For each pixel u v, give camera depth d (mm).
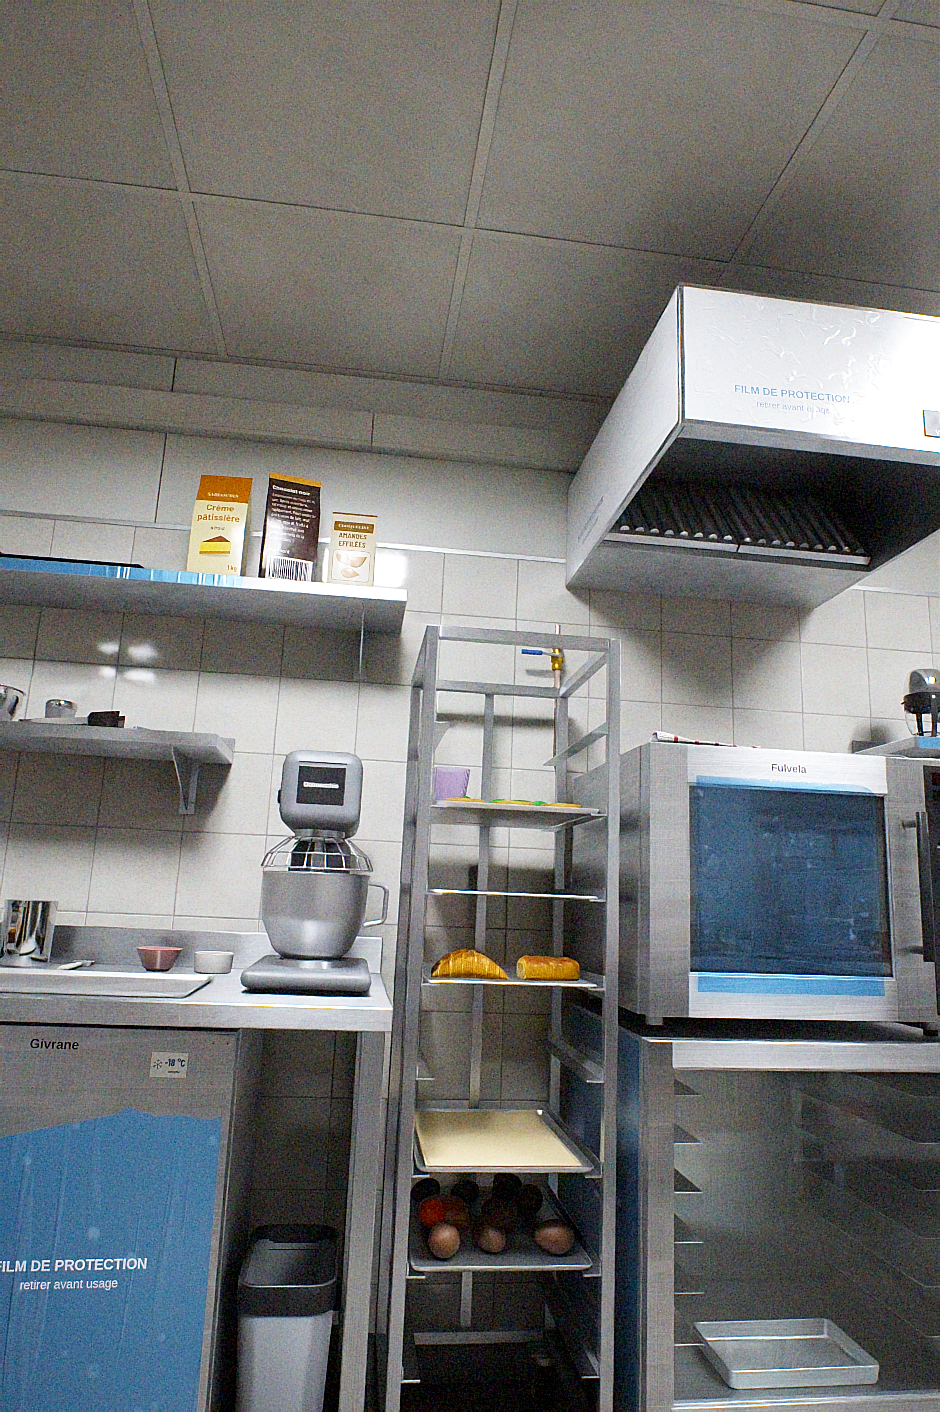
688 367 1635
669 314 1711
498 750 2365
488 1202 1800
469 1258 1654
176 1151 1496
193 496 2395
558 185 1821
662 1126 1607
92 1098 1496
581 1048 2079
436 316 2255
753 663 2512
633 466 1888
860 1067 1676
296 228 1970
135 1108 1502
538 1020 2238
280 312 2263
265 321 2301
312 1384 1524
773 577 2343
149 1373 1424
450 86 1604
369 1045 1539
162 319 2308
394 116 1672
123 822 2203
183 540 2367
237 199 1887
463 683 2275
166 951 1976
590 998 2168
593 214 1895
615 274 2075
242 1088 1671
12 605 2274
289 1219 2073
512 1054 2214
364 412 2461
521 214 1903
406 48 1533
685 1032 1742
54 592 2159
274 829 2248
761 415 1635
